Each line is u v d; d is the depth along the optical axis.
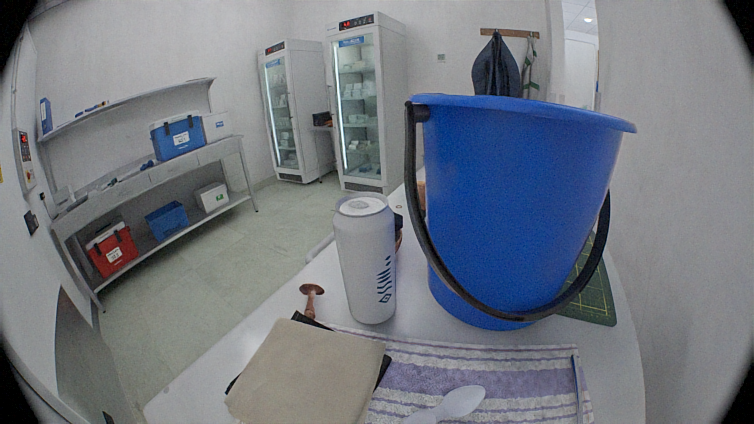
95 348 0.556
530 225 0.186
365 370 0.225
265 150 3.162
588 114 0.118
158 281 1.468
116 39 0.963
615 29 0.390
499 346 0.245
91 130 1.076
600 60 0.579
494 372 0.216
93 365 0.430
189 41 1.736
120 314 1.065
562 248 0.191
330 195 2.824
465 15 1.917
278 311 0.320
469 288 0.256
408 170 0.209
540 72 1.844
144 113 1.580
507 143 0.165
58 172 0.798
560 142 0.145
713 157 0.113
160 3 1.196
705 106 0.111
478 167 0.191
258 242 1.996
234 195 2.515
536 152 0.156
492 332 0.270
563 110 0.124
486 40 1.958
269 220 2.352
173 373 0.819
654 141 0.311
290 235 2.083
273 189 3.138
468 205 0.215
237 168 2.820
